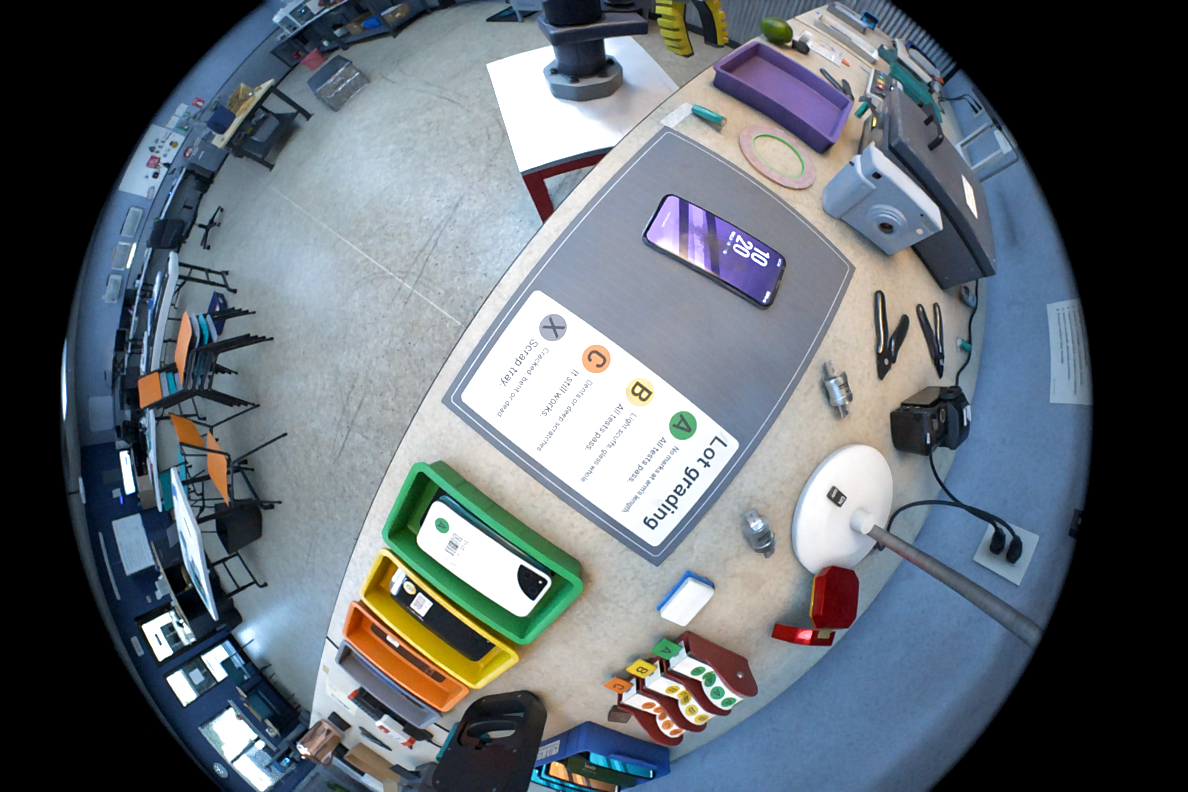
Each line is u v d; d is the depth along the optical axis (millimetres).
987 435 194
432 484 339
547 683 347
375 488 1362
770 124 263
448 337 1267
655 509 313
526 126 451
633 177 292
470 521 313
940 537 230
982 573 116
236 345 1137
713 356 297
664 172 287
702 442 303
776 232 277
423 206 1248
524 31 1096
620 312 305
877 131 173
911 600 223
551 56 428
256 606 1745
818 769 133
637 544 317
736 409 297
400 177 1255
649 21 990
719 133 276
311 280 1356
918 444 222
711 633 317
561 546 329
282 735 1377
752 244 274
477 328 325
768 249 272
